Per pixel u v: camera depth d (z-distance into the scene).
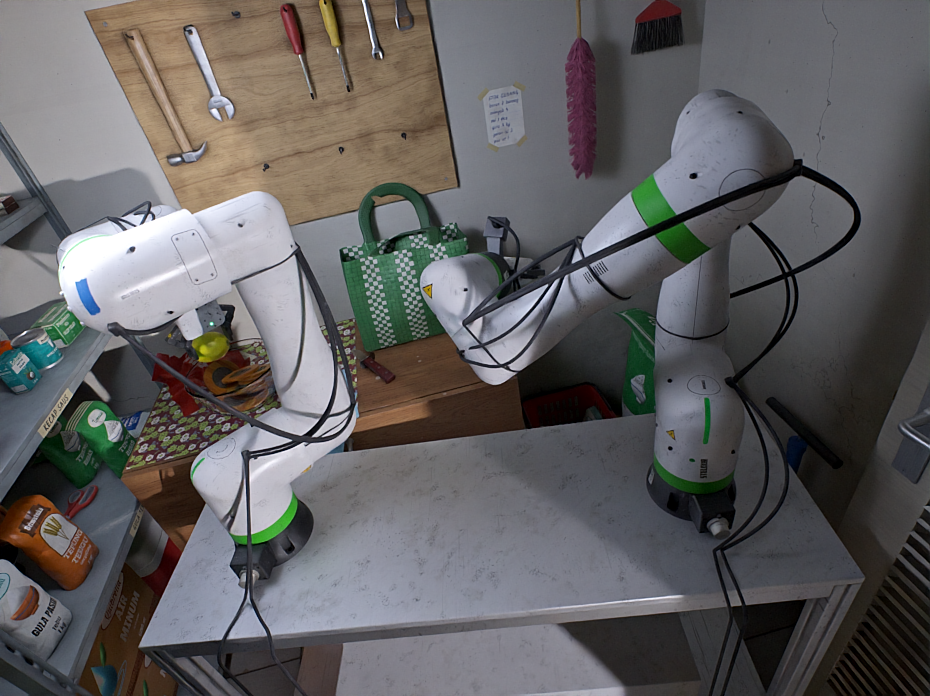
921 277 0.963
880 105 0.958
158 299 0.647
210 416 1.371
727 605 0.797
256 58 1.225
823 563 0.823
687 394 0.827
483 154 1.463
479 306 0.811
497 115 1.411
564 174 1.541
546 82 1.390
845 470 1.277
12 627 0.983
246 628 0.896
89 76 1.193
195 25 1.169
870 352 1.118
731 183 0.585
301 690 0.937
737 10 1.251
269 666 1.618
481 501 1.030
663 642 1.258
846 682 1.117
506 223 1.002
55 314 1.354
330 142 1.358
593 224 1.651
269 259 0.737
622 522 0.941
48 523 1.128
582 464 1.062
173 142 1.289
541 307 0.769
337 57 1.256
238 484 0.880
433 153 1.423
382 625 0.863
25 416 1.117
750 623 1.489
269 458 0.908
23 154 1.253
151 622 0.935
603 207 1.624
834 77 1.038
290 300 0.793
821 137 1.105
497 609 0.851
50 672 0.969
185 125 1.273
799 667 0.977
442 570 0.924
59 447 1.367
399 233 1.545
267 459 0.906
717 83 1.389
